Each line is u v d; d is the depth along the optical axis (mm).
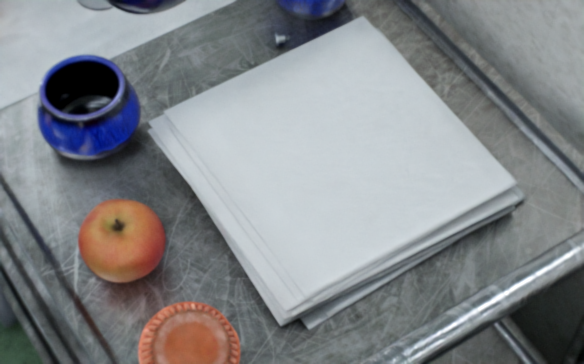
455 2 1146
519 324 1376
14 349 1822
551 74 1056
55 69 956
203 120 959
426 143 942
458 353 1230
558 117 1081
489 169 926
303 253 881
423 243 900
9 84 1030
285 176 924
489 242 927
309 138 947
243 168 929
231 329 841
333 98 972
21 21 1076
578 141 1070
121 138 953
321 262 876
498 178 921
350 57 999
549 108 1087
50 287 890
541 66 1065
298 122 957
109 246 855
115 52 1052
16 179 968
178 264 917
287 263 876
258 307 894
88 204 953
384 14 1079
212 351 797
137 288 905
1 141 993
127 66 1043
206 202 920
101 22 1074
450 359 1226
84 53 1052
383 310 891
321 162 933
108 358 854
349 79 985
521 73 1101
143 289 904
